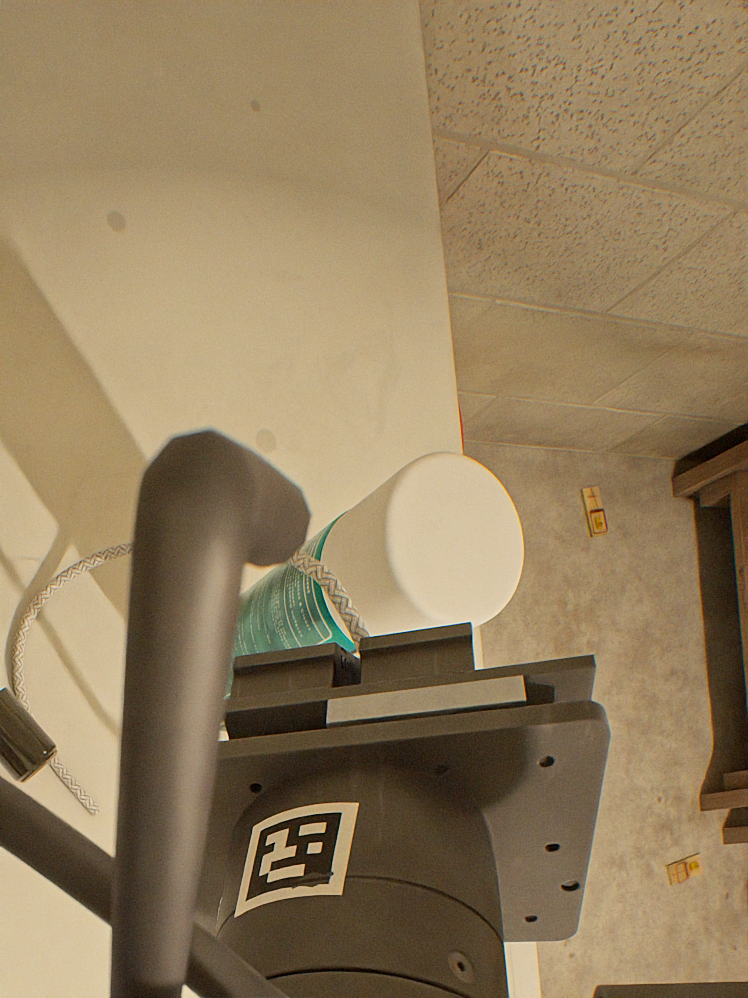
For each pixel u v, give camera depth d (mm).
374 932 149
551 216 1021
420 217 503
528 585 1632
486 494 287
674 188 1002
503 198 983
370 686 183
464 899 159
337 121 483
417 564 277
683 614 1777
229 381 460
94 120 433
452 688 174
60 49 426
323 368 480
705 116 900
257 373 466
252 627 361
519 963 555
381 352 494
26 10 420
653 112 888
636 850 1732
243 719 193
